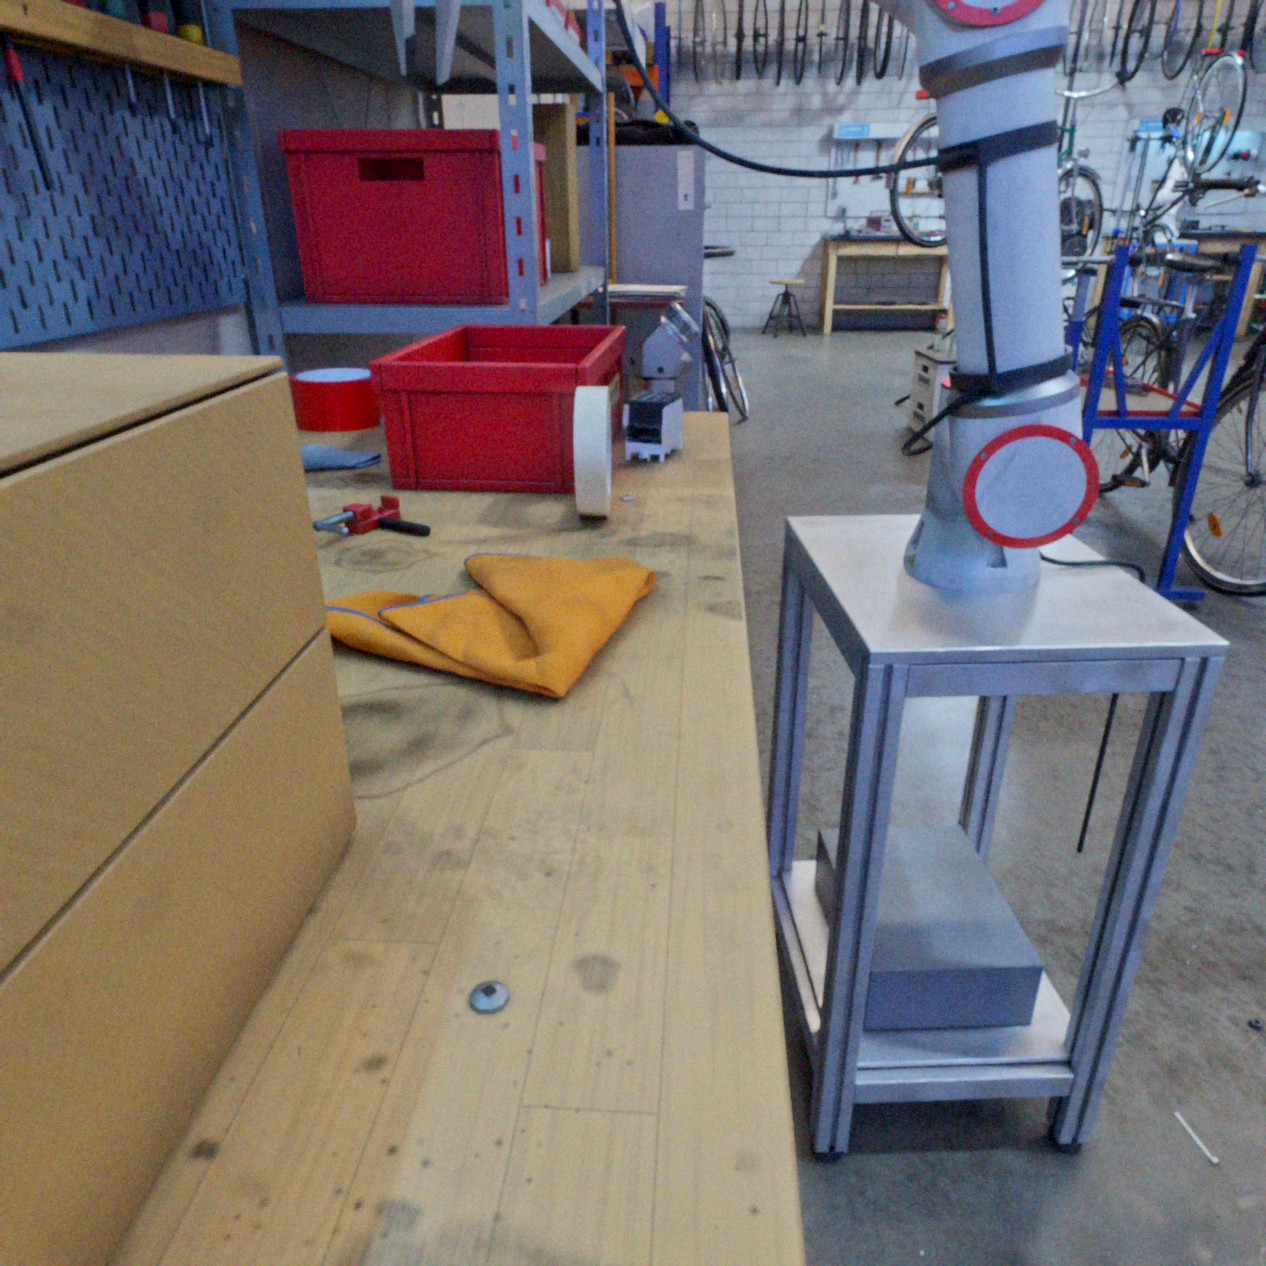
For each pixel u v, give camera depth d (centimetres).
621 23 91.7
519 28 114.2
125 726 23.7
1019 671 91.2
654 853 39.3
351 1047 30.4
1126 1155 120.2
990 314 79.8
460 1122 27.9
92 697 22.4
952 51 73.9
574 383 83.4
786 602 128.9
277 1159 26.8
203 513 27.2
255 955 31.3
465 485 89.0
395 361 84.8
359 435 111.4
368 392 113.5
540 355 111.3
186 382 28.0
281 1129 27.7
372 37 153.8
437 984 32.8
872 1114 125.4
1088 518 361.6
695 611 62.8
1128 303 390.0
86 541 22.1
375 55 172.2
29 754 20.4
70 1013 22.0
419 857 39.1
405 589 66.6
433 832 40.7
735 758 46.0
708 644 58.0
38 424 22.6
